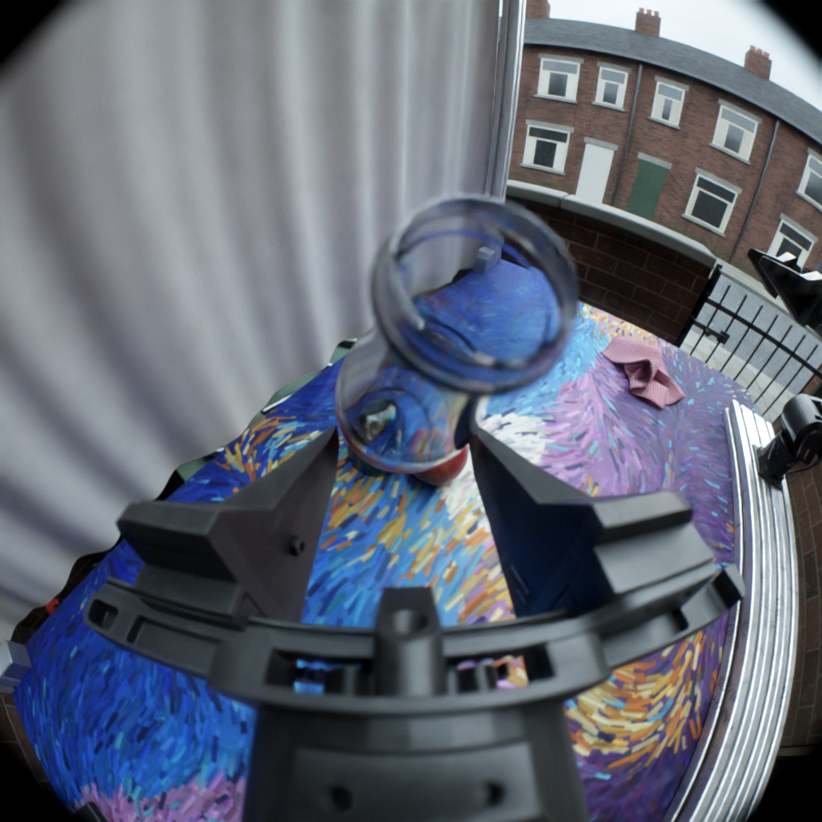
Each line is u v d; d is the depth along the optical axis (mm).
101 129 105
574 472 363
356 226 411
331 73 238
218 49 135
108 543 252
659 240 857
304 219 330
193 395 309
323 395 448
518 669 212
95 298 180
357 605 257
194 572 52
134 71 93
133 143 134
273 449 379
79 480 219
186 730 143
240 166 237
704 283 842
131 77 95
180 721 148
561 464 372
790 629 136
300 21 165
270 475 85
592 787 115
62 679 123
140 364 244
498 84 437
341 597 261
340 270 450
